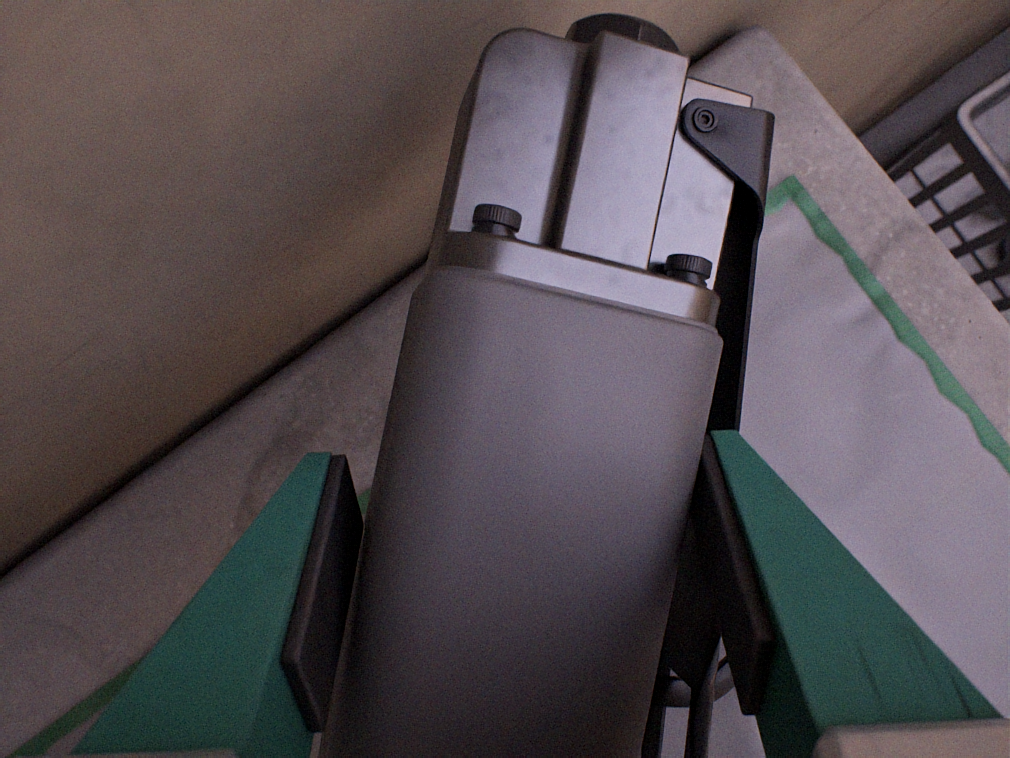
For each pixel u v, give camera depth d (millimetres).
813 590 81
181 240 123
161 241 119
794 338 195
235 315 163
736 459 99
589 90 97
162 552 201
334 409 201
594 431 94
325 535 95
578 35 108
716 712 190
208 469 202
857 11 290
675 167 105
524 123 101
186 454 203
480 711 92
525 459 92
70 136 88
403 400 96
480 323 91
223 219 126
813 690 72
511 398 92
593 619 94
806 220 197
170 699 76
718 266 107
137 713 75
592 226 98
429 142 150
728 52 203
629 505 95
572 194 97
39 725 200
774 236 197
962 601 189
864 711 70
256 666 78
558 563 93
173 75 90
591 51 100
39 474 169
